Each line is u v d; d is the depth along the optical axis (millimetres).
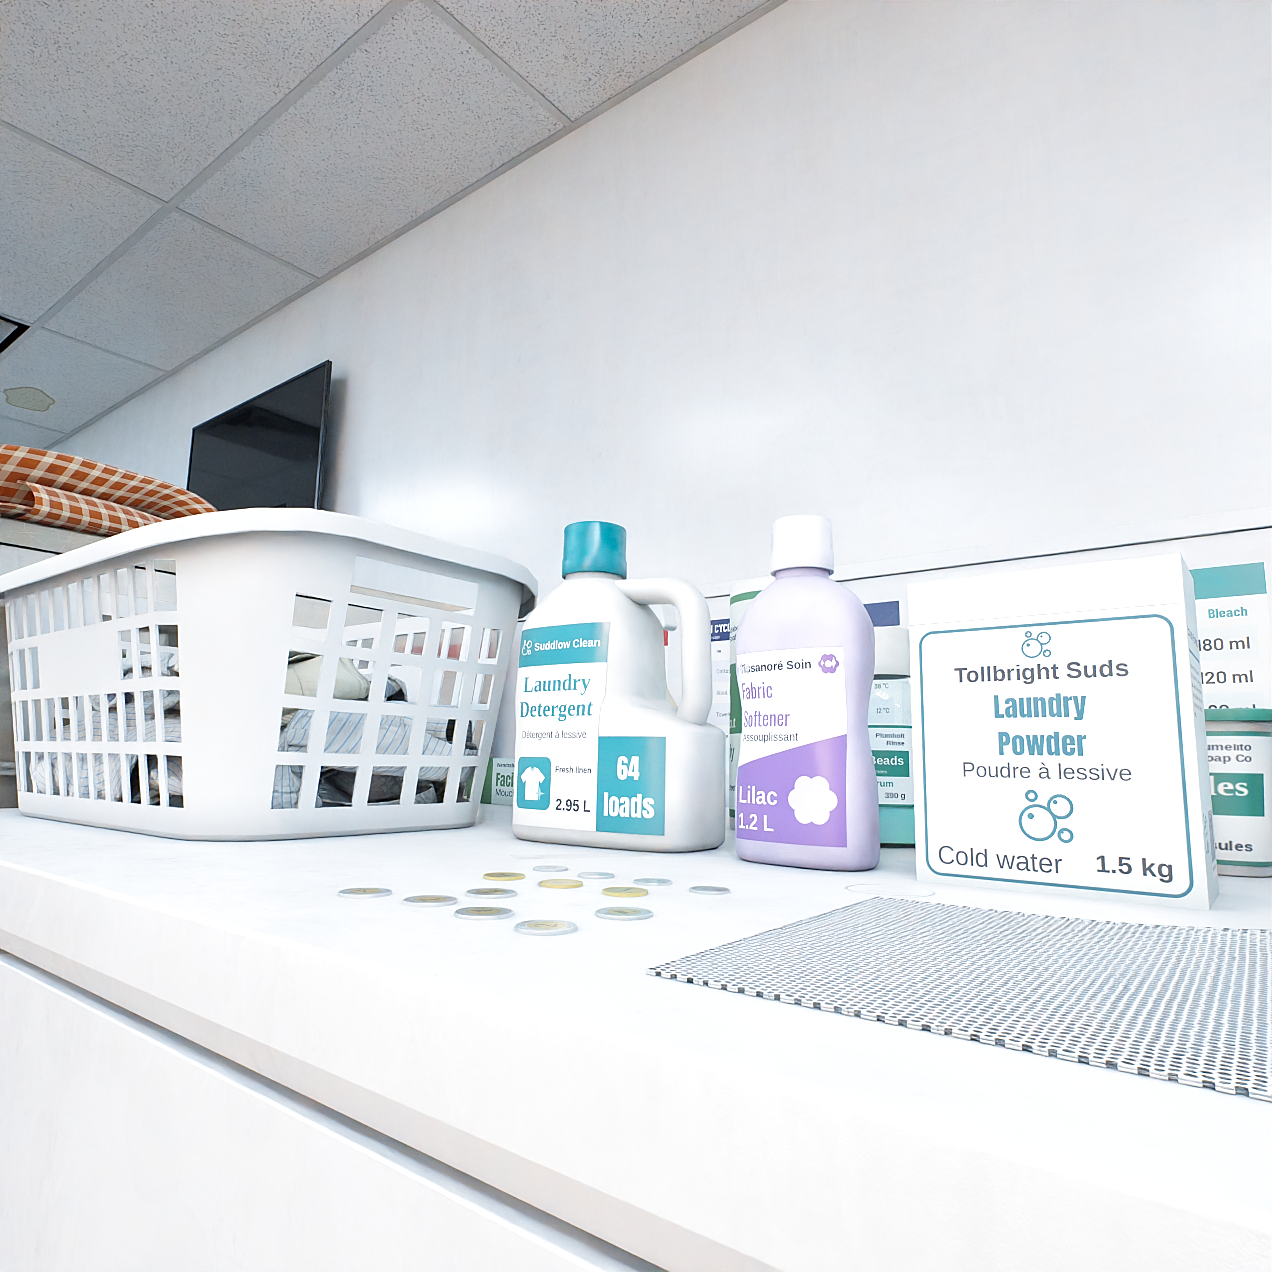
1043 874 507
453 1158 272
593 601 765
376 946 332
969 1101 189
